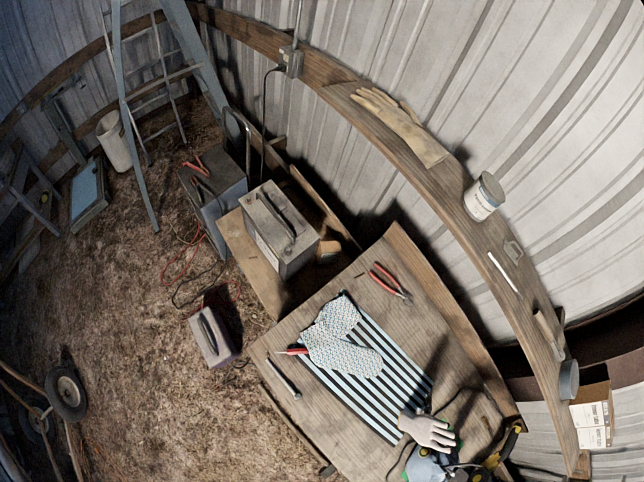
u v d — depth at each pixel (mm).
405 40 520
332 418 556
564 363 290
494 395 625
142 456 863
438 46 453
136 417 971
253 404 1209
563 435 218
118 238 1414
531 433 667
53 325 961
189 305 1366
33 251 1036
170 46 1507
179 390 1137
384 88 703
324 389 587
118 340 1139
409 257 753
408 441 549
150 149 1813
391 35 546
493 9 250
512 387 561
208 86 1018
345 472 490
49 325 942
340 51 743
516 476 830
